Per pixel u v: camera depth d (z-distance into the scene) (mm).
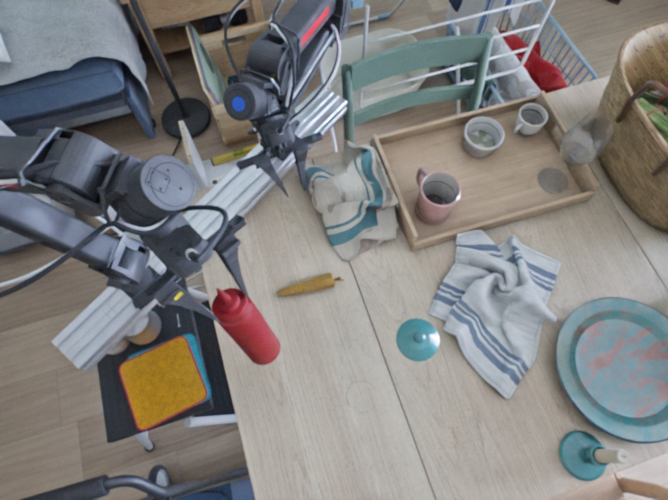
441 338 943
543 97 1102
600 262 1006
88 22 1616
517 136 1120
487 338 937
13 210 677
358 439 871
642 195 990
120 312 922
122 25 1728
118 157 520
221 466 1527
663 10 2299
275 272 994
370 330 947
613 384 888
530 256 1006
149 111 1974
